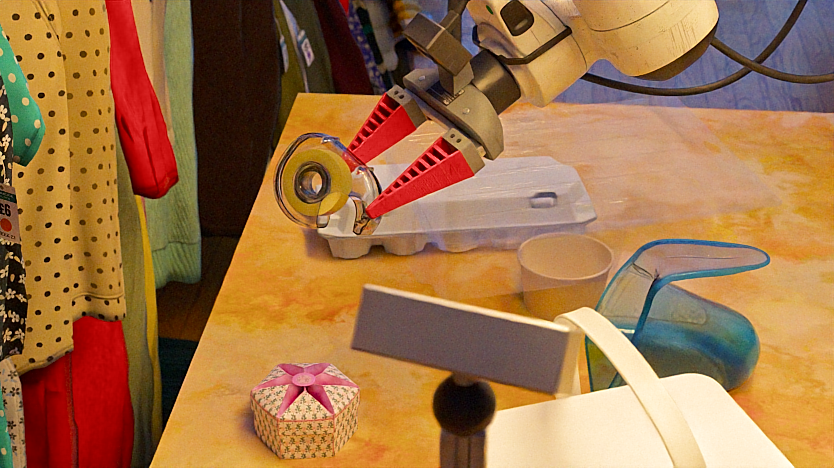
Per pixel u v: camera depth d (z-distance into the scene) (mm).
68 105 1646
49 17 1590
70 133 1660
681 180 1807
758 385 1441
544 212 1643
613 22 1216
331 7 2760
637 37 1217
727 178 1811
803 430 1379
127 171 1899
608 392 972
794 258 1648
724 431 937
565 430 937
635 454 917
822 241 1680
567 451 919
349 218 1620
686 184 1798
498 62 1294
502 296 1579
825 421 1391
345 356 1482
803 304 1566
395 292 647
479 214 1636
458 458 670
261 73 2551
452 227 1634
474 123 1258
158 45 2108
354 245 1633
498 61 1295
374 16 3214
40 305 1739
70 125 1656
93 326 1901
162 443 1361
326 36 2801
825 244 1674
